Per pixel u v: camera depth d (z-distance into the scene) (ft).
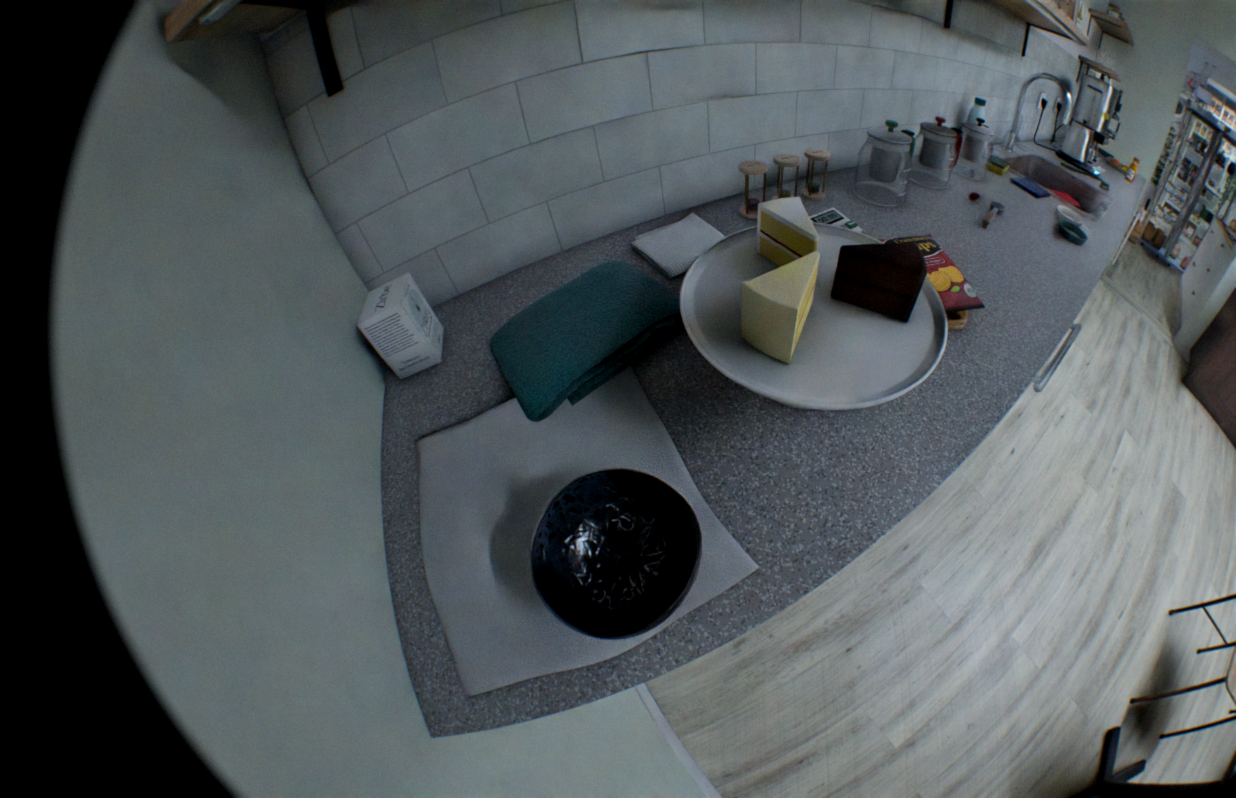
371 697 0.390
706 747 2.073
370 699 0.381
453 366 1.465
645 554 0.952
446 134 1.294
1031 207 2.509
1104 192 3.167
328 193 1.062
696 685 2.538
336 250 1.205
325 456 0.785
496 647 0.718
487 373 1.437
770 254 1.285
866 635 2.783
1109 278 6.639
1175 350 4.820
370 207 1.248
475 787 0.408
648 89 1.688
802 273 0.942
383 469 1.086
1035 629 2.389
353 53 0.786
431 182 1.384
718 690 2.502
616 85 1.592
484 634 0.739
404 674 0.574
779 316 0.892
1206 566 1.746
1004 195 2.621
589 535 0.956
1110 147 5.039
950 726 1.901
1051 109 4.125
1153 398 4.120
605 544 0.961
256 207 0.609
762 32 1.733
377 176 1.192
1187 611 1.497
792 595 0.877
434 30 0.959
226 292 0.454
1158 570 2.192
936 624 2.735
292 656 0.248
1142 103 3.772
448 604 0.781
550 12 1.189
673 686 2.526
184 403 0.237
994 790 1.144
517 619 0.792
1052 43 3.041
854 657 2.640
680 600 0.723
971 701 2.040
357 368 1.192
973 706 1.992
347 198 1.144
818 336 1.060
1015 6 1.984
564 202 1.860
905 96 2.560
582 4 1.233
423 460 1.126
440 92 1.157
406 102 1.087
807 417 1.279
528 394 1.252
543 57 1.320
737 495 1.096
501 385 1.394
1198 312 4.096
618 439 1.227
